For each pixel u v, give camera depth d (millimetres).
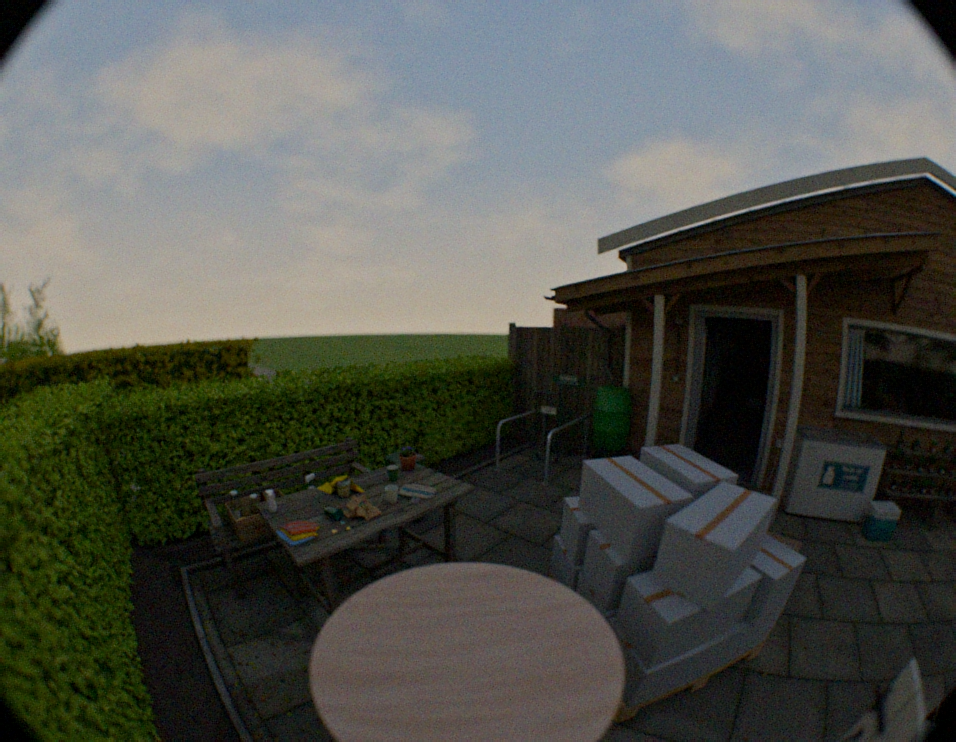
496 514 3257
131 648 805
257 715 917
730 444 5001
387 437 3868
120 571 1257
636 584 1204
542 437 5264
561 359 5019
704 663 1050
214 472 1948
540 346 5225
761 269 2475
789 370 2998
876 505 1700
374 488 2159
